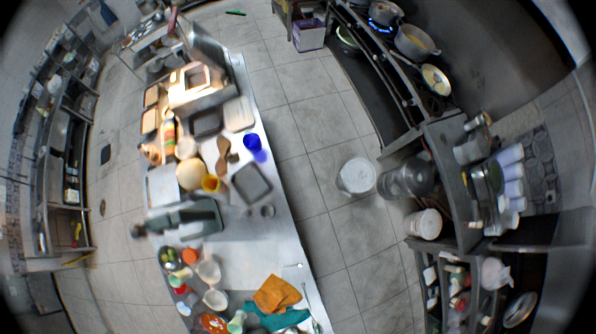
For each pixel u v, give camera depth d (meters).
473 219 0.871
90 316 1.061
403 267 1.569
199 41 0.615
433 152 1.012
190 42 0.570
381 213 1.705
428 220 1.359
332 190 1.750
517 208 0.617
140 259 1.495
